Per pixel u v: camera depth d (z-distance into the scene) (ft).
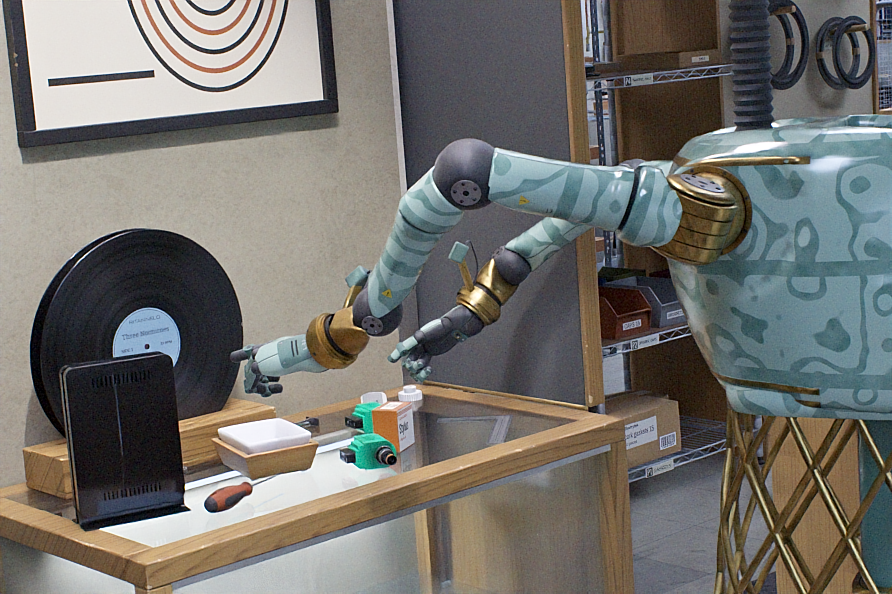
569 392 7.886
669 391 19.074
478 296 7.514
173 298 7.176
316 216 8.033
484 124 8.020
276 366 6.268
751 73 6.097
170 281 7.156
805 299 5.761
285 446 6.839
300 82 7.881
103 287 6.943
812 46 18.930
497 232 8.073
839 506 6.679
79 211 7.193
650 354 19.197
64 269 6.910
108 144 7.263
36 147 7.038
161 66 7.378
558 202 5.618
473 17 7.958
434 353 7.624
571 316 7.796
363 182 8.208
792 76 18.200
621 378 22.827
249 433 7.117
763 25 6.070
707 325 6.071
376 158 8.251
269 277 7.876
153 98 7.363
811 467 5.941
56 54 7.039
